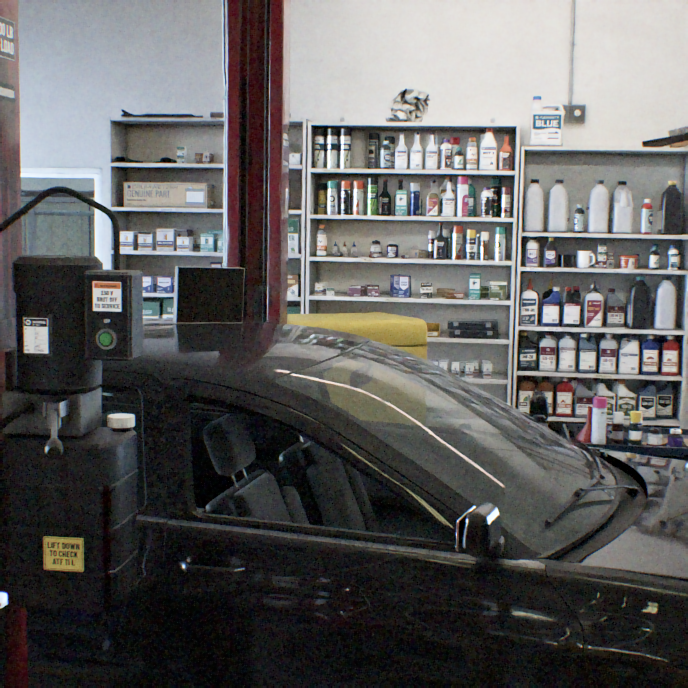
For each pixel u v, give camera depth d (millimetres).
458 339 6692
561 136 6539
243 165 5543
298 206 7030
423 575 3035
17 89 2419
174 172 7111
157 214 7156
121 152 7047
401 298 6711
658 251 6643
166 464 3277
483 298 6810
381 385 5965
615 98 6711
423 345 6049
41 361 2282
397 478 3142
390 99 6888
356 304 7050
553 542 3163
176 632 3182
